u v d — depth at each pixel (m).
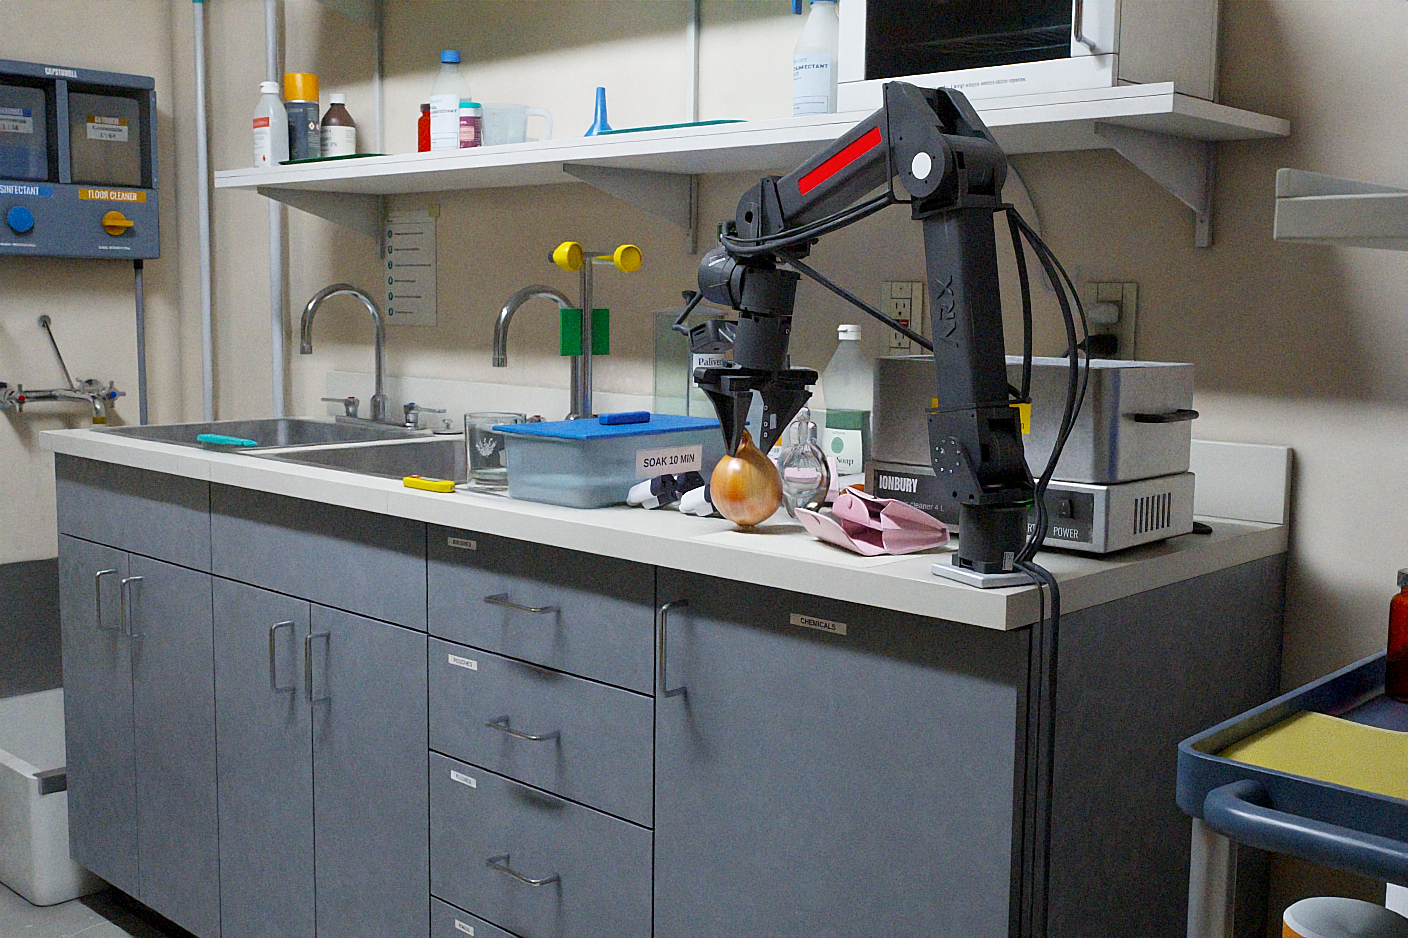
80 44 3.308
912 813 1.416
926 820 1.406
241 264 3.312
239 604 2.265
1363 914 1.061
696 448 1.901
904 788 1.421
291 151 2.813
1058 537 1.496
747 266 1.581
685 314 1.703
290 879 2.220
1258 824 0.871
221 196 3.350
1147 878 1.544
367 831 2.067
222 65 3.305
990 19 1.876
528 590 1.787
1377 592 1.674
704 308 2.152
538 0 2.569
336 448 2.412
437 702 1.931
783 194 1.524
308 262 3.125
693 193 2.339
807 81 1.853
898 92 1.368
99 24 3.335
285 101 2.814
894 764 1.427
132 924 2.728
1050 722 1.309
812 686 1.491
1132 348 1.851
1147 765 1.522
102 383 3.409
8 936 2.672
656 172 2.284
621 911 1.714
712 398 1.594
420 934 1.997
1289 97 1.701
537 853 1.812
